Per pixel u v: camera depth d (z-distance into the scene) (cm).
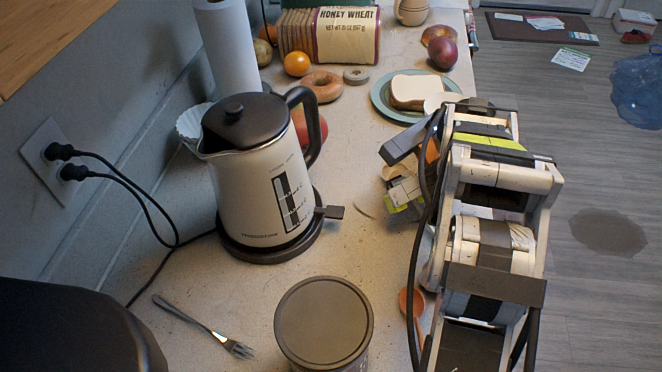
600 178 186.6
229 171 49.5
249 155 47.8
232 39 74.8
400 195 58.1
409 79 85.8
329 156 76.3
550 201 27.5
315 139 64.8
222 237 62.3
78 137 56.0
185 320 55.7
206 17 71.0
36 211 49.6
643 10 290.4
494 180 27.8
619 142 202.5
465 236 27.4
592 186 183.6
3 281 24.1
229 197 53.1
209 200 70.7
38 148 48.6
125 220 65.7
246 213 54.4
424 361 29.2
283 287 58.4
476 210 65.5
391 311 54.9
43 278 49.9
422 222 42.3
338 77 88.4
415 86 83.8
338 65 97.7
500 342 28.1
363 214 66.4
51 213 52.2
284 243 59.8
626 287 148.2
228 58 77.3
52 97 50.4
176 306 57.2
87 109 57.2
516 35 280.5
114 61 61.8
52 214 52.4
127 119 66.8
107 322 22.0
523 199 29.7
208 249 63.7
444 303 28.2
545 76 246.0
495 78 246.9
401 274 58.6
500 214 176.4
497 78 246.8
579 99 228.6
